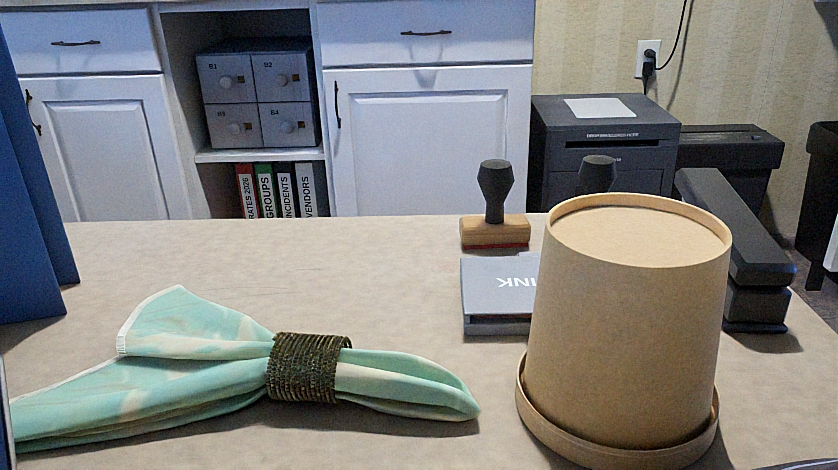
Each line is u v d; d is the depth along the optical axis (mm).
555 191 1747
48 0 1439
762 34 1909
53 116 1595
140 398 318
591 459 288
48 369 374
